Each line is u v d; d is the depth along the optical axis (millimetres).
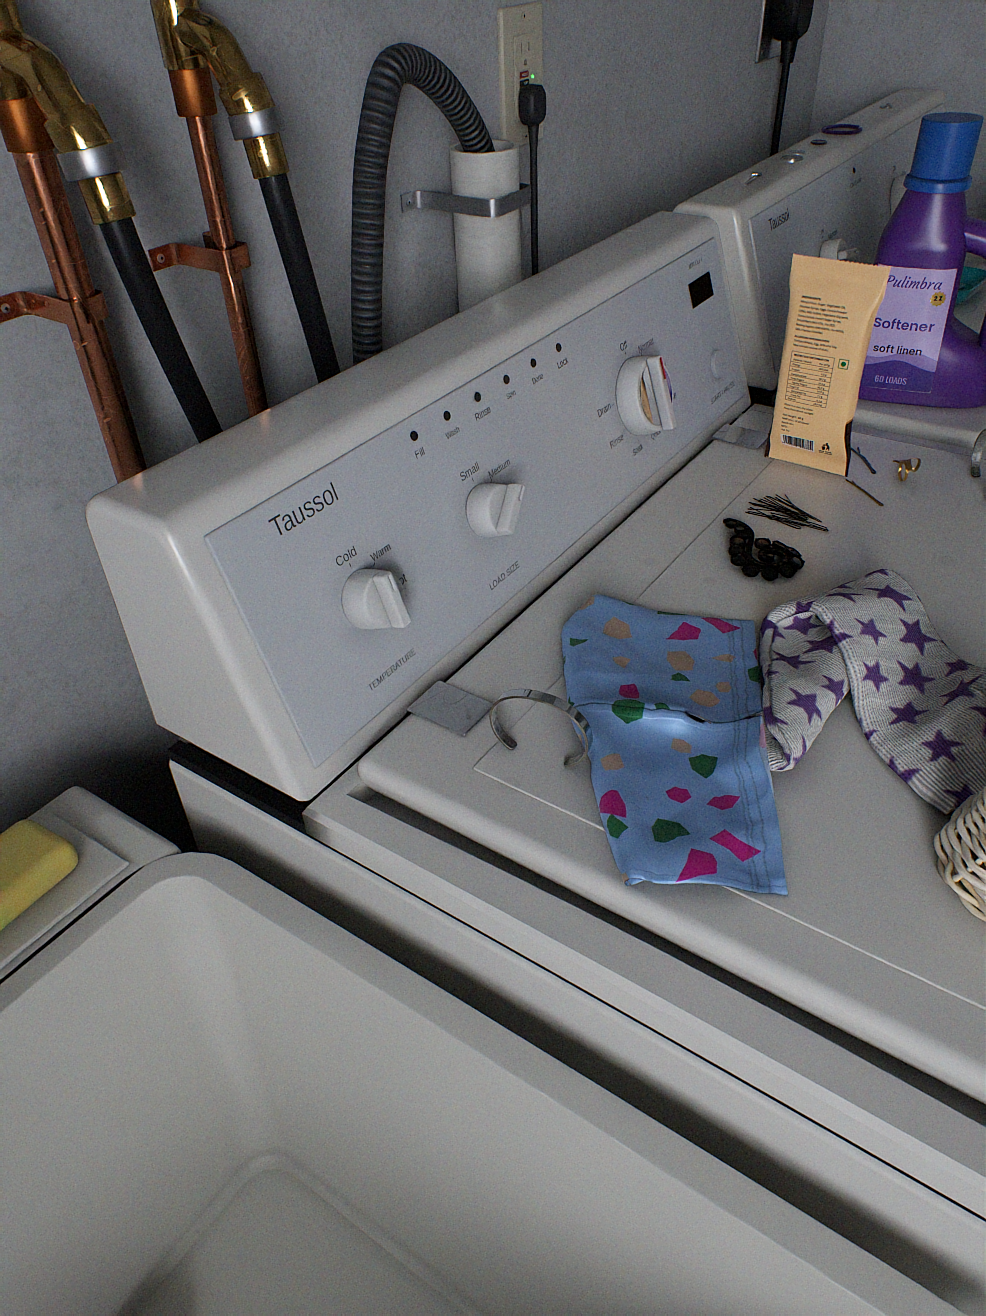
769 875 505
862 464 865
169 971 641
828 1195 469
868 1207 455
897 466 859
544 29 935
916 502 808
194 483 533
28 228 590
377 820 566
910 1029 440
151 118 633
